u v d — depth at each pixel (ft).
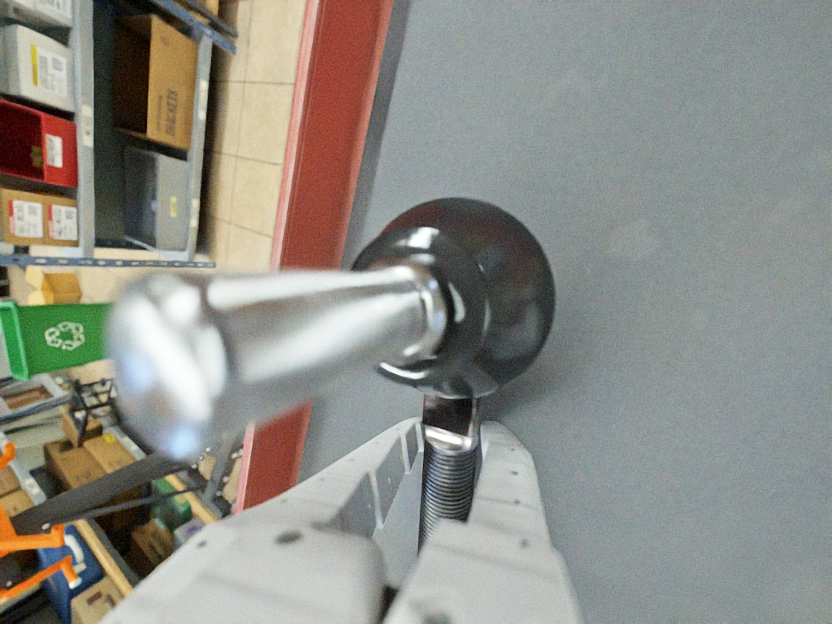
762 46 0.236
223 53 4.256
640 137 0.275
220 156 4.535
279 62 3.813
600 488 0.323
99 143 4.192
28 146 3.577
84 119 3.165
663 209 0.274
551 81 0.302
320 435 0.508
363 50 0.372
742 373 0.262
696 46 0.252
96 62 3.927
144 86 4.208
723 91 0.248
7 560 3.142
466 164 0.349
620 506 0.316
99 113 4.098
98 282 7.005
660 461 0.296
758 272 0.251
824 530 0.250
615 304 0.298
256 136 4.144
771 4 0.231
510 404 0.357
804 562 0.258
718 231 0.259
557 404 0.333
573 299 0.314
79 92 3.086
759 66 0.238
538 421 0.344
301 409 0.514
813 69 0.225
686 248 0.269
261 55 3.937
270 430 0.462
